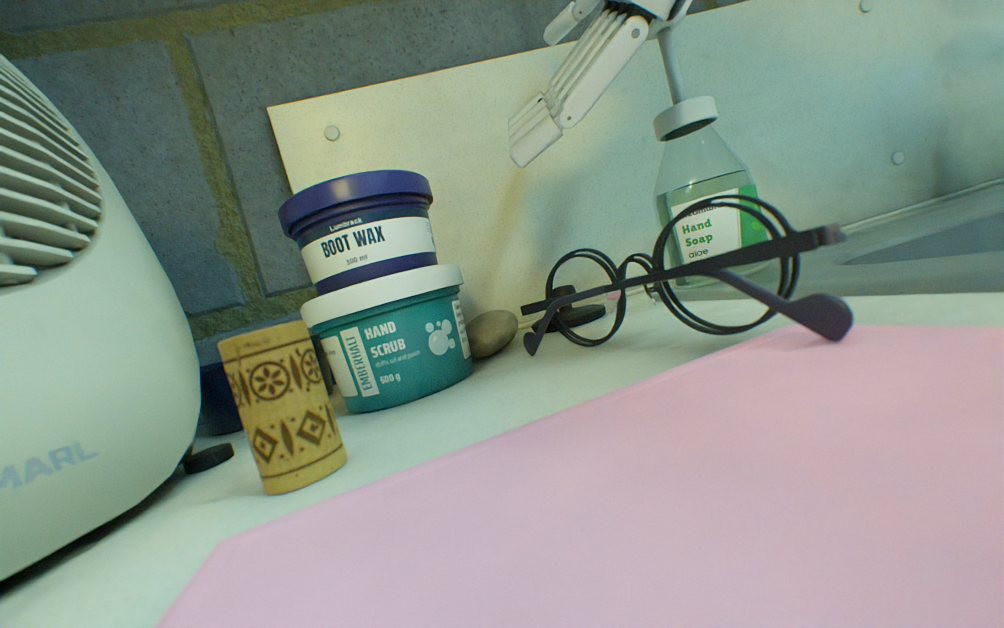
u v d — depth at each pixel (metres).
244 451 0.195
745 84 0.395
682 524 0.058
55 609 0.093
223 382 0.250
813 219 0.406
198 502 0.138
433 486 0.093
